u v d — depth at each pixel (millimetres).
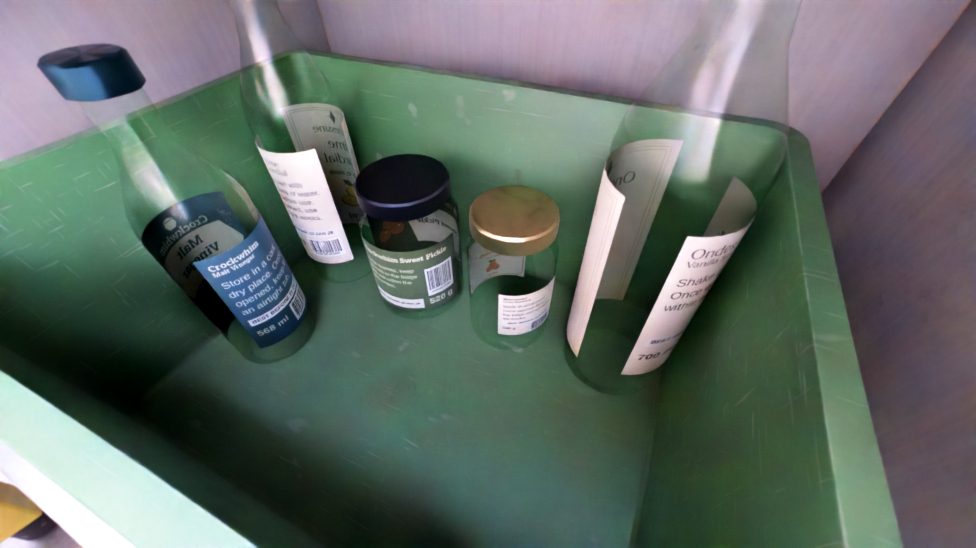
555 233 254
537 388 304
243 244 245
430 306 335
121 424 182
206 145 291
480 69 381
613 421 285
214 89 285
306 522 244
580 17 313
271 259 271
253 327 282
